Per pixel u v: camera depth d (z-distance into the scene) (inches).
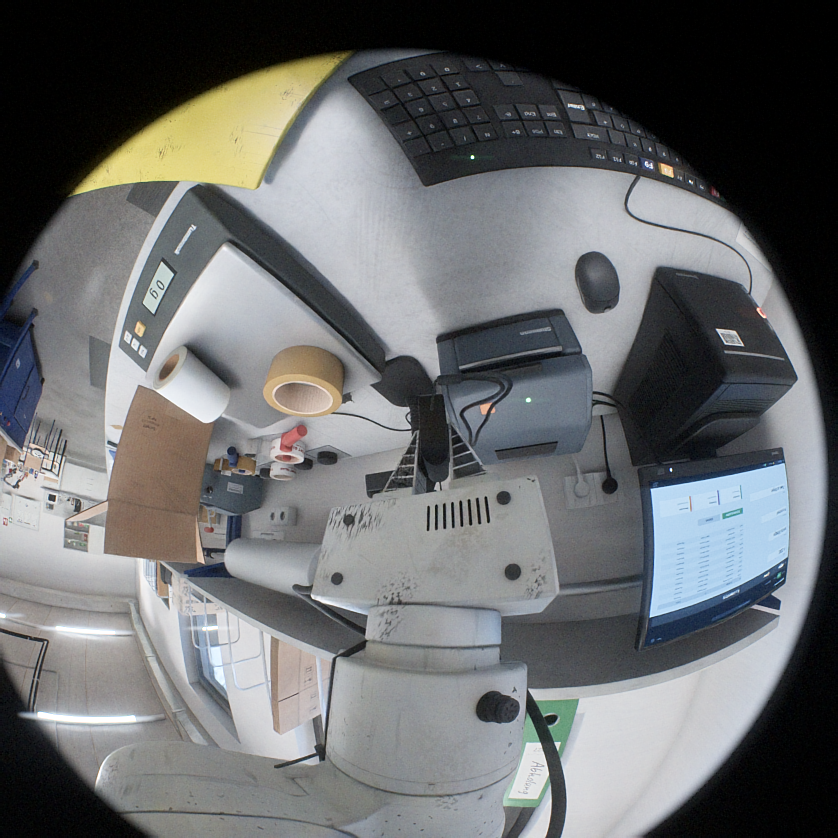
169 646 76.96
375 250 8.14
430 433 5.52
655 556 7.67
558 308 10.15
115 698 36.54
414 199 5.66
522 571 3.17
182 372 8.64
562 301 9.61
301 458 29.35
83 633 61.38
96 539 124.97
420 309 11.67
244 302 7.63
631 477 19.10
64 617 58.09
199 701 55.31
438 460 5.55
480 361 11.65
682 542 6.96
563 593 14.44
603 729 12.54
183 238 4.32
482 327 12.02
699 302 3.55
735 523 4.96
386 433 27.77
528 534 3.43
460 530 3.98
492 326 11.76
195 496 18.77
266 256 6.42
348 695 2.70
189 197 2.86
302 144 2.78
